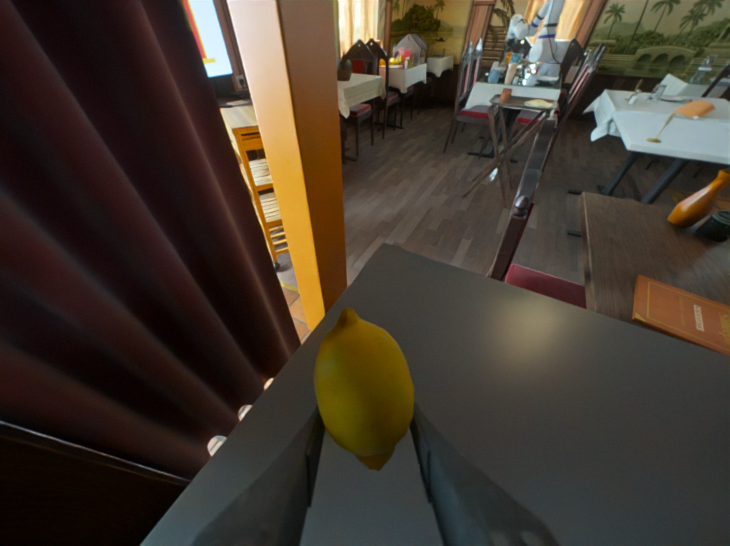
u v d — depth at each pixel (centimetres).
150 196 51.9
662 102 199.4
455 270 44.8
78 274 41.3
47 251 37.1
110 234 45.8
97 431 52.1
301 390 30.2
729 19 318.7
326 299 115.3
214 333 68.2
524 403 29.4
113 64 37.9
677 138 140.0
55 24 35.3
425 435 10.9
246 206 70.2
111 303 46.9
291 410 28.6
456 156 319.6
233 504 7.6
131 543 68.0
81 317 43.2
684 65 353.4
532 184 60.6
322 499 23.4
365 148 336.3
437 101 513.2
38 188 39.4
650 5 337.9
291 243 97.8
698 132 147.5
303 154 70.4
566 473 24.9
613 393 30.3
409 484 24.2
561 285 101.3
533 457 25.8
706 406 29.4
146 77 38.9
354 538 21.7
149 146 46.5
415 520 22.5
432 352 33.8
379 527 22.2
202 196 52.4
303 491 9.3
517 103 201.6
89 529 56.2
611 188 236.5
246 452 25.9
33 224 37.0
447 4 424.7
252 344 95.5
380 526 22.2
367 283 42.4
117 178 40.2
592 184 268.2
